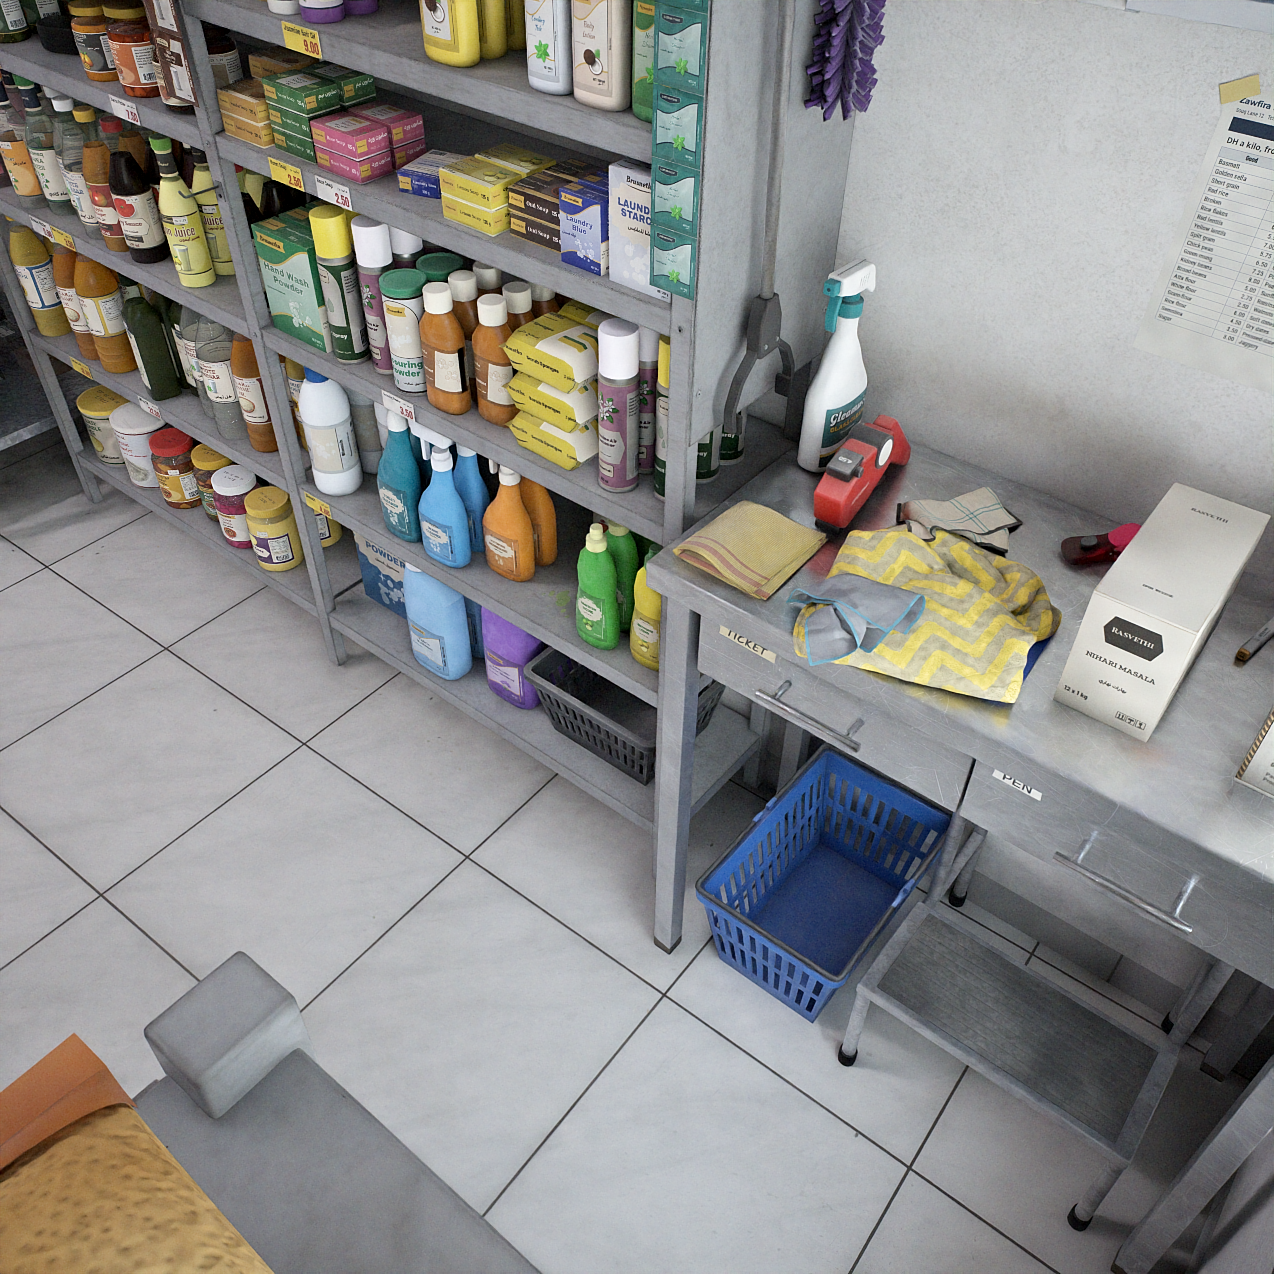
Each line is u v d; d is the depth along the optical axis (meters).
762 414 1.719
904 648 1.208
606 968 1.905
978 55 1.251
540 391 1.540
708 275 1.264
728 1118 1.722
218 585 2.621
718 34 1.095
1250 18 0.984
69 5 1.783
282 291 1.821
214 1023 0.304
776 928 1.963
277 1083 0.312
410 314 1.655
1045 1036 1.583
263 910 1.979
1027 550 1.387
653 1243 1.592
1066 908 1.872
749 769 2.176
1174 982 1.807
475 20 1.303
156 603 2.571
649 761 1.924
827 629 1.230
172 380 2.312
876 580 1.289
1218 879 1.069
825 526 1.404
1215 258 1.207
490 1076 1.764
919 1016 1.603
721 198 1.219
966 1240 1.603
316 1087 0.312
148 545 2.725
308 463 2.167
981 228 1.350
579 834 2.110
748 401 1.469
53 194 2.179
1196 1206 1.384
